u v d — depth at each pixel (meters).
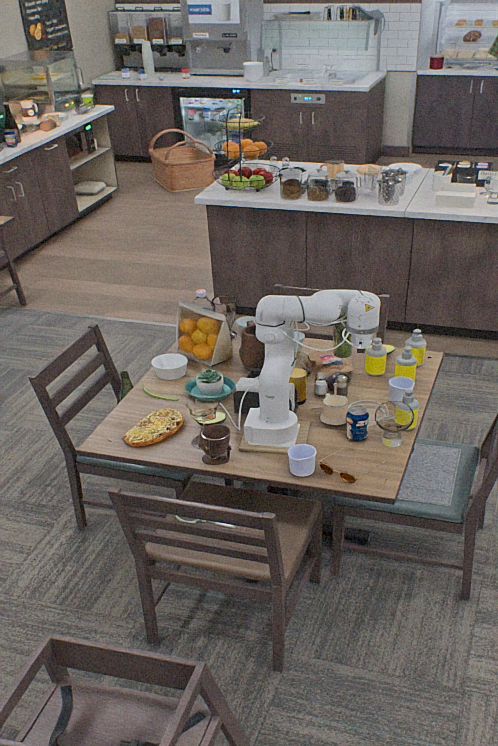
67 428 3.782
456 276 4.121
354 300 2.144
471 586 2.850
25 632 2.739
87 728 1.912
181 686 1.885
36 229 5.529
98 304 4.917
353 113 6.557
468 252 4.018
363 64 6.908
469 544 2.610
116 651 1.854
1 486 3.425
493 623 2.705
